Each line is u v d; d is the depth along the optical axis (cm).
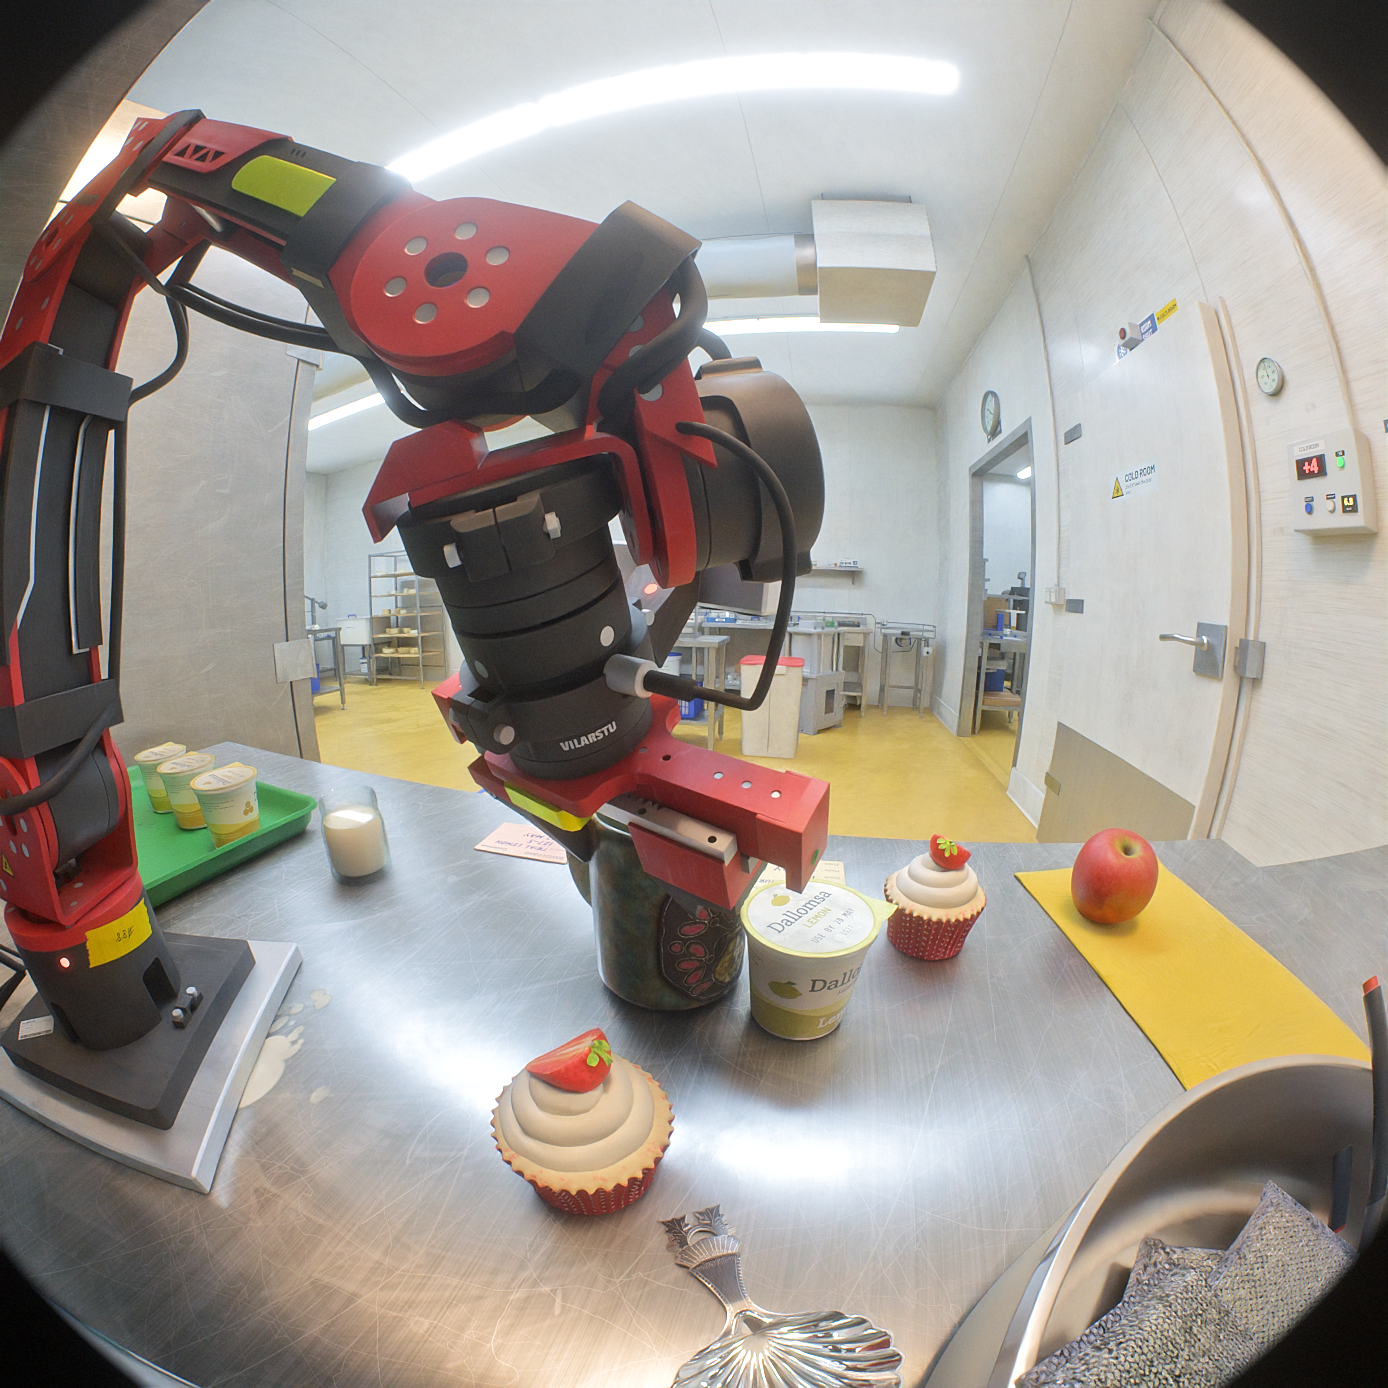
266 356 76.8
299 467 94.7
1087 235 126.7
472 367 11.6
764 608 20.4
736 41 86.4
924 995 25.9
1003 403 279.2
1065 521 213.4
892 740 404.8
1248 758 90.2
